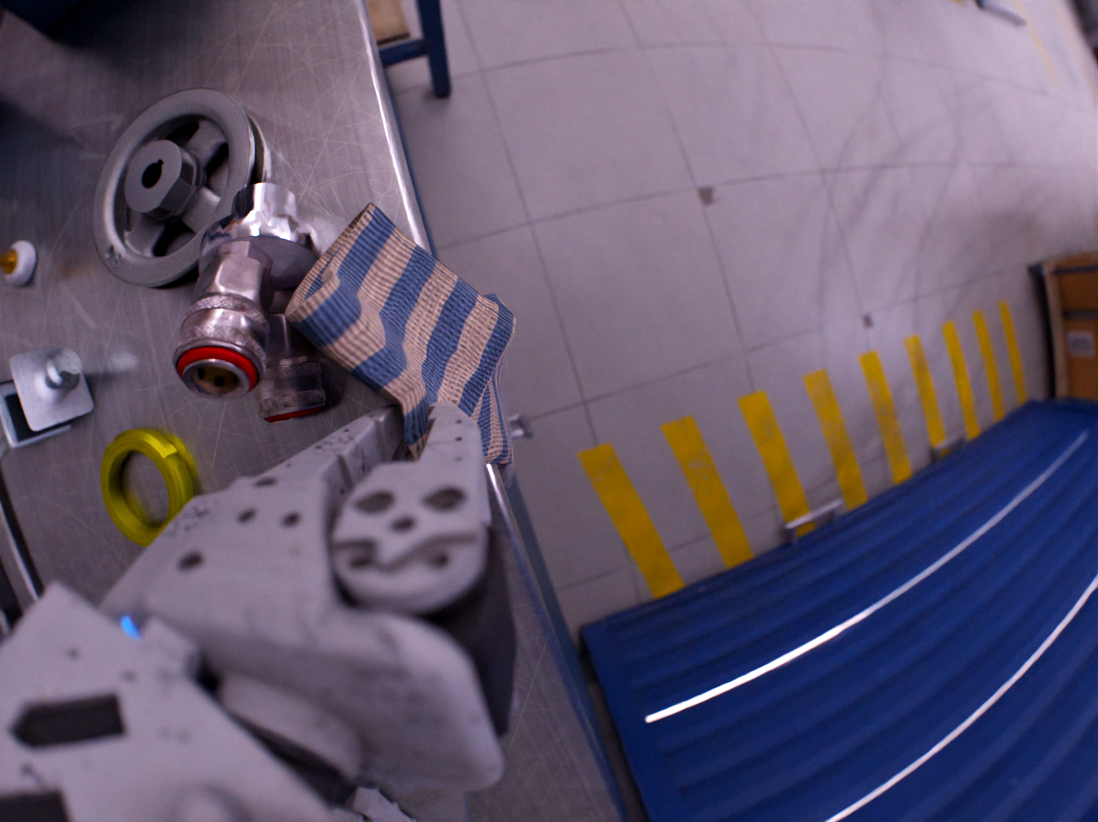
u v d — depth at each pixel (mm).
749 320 1003
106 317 150
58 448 151
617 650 921
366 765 57
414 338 144
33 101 121
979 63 1025
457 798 177
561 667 195
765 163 966
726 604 952
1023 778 278
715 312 991
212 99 132
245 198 129
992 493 875
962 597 643
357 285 133
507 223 915
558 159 911
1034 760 288
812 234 1001
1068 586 490
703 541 1050
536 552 629
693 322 987
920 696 507
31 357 124
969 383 1126
